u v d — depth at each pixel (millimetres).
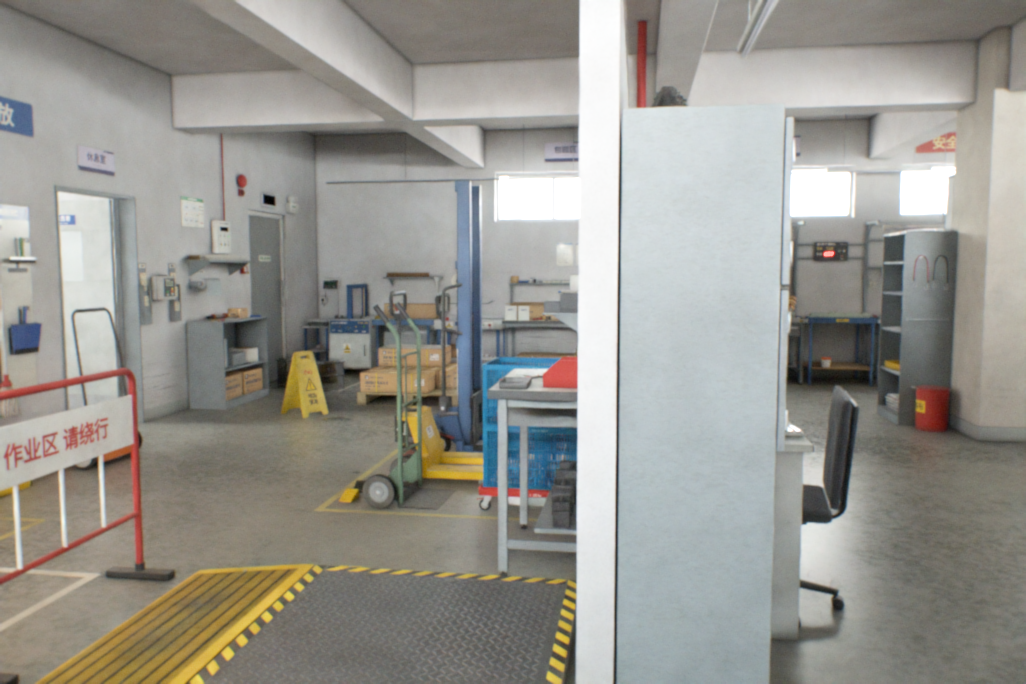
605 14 2035
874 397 8764
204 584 3527
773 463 2073
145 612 3264
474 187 6330
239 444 6449
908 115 8592
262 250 9794
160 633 3025
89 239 7240
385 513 4605
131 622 3171
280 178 10136
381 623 3035
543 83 7181
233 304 8991
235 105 7656
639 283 2088
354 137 11088
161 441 6568
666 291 2079
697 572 2129
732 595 2119
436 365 8824
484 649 2825
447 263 11032
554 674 2648
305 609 3161
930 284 7051
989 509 4664
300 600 3248
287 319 10410
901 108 6904
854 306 10240
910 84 6705
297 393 7876
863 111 7032
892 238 7651
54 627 3141
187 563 3826
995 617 3216
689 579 2134
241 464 5782
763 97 6897
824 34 6450
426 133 8131
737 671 2134
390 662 2732
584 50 2050
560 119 7379
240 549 4017
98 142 6710
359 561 3849
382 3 5682
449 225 10982
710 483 2103
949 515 4552
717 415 2086
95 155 6668
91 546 4065
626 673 2183
